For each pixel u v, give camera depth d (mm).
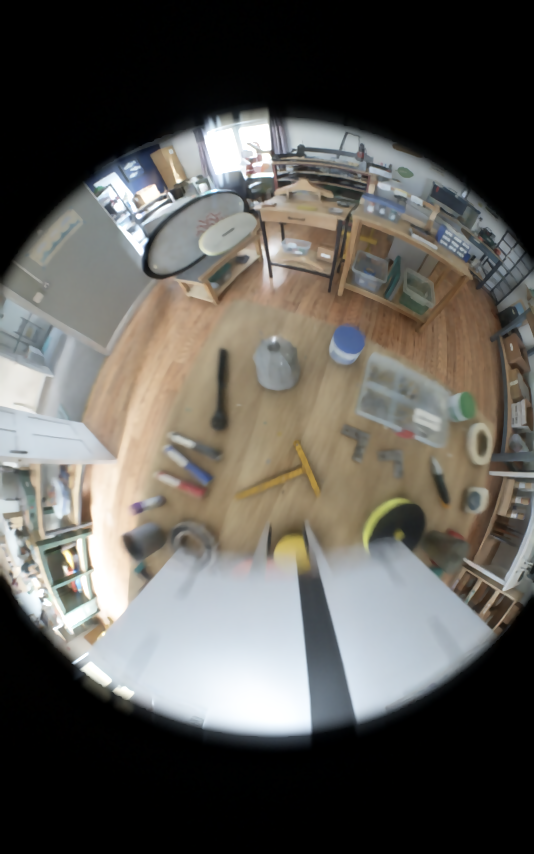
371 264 1076
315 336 401
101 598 1201
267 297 1404
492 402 1043
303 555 298
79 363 1675
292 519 357
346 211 615
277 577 69
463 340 1158
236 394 402
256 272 1467
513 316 747
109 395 1480
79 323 1000
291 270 1430
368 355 383
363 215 550
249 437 387
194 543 370
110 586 1217
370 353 383
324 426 374
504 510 636
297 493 363
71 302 784
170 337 1461
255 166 960
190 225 805
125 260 1055
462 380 1124
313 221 705
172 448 393
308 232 1522
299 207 638
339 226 685
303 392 387
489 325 1116
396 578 53
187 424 406
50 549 868
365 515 341
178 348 1430
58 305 659
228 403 402
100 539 1303
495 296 1043
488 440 292
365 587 54
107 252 795
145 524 365
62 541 842
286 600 54
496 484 931
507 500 643
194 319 1456
